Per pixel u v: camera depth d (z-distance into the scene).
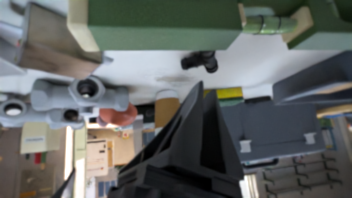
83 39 0.081
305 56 0.226
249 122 0.494
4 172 2.202
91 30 0.076
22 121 0.261
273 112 0.519
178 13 0.083
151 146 0.147
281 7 0.107
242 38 0.168
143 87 0.288
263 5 0.104
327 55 0.230
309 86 0.263
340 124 3.140
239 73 0.266
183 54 0.188
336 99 0.371
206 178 0.101
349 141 3.091
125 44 0.089
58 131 0.538
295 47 0.112
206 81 0.289
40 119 0.272
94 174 5.770
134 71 0.220
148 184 0.080
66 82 0.234
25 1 0.103
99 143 6.024
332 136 2.685
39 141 0.473
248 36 0.165
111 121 0.321
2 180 2.179
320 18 0.098
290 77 0.298
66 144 2.418
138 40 0.087
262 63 0.235
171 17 0.082
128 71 0.218
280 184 2.928
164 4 0.083
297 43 0.109
